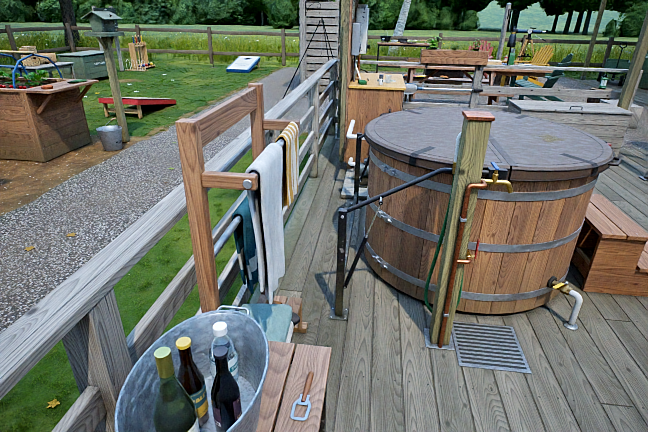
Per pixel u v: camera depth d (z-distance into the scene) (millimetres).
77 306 820
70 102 4718
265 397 1033
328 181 4079
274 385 1067
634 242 2345
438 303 1975
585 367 1970
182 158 1109
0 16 41950
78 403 910
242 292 2042
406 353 2029
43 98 4334
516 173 1875
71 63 8395
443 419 1702
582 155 2077
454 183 1771
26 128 4294
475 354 2025
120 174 4148
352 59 4247
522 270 2150
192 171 1122
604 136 5017
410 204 2197
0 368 676
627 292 2484
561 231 2122
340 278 2158
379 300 2400
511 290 2202
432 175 1900
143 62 11865
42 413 1695
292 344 1200
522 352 2044
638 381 1899
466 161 1667
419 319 2258
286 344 1200
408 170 2141
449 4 45278
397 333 2155
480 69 5041
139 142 5154
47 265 2663
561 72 7471
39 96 4281
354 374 1905
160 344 958
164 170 4275
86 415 913
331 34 7829
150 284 2504
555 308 2365
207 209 1195
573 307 2184
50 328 763
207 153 4810
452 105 5288
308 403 1011
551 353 2048
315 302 2373
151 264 2700
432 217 2135
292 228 3178
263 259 1331
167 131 5643
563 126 2642
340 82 5180
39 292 2410
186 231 3084
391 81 4257
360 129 4147
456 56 4976
